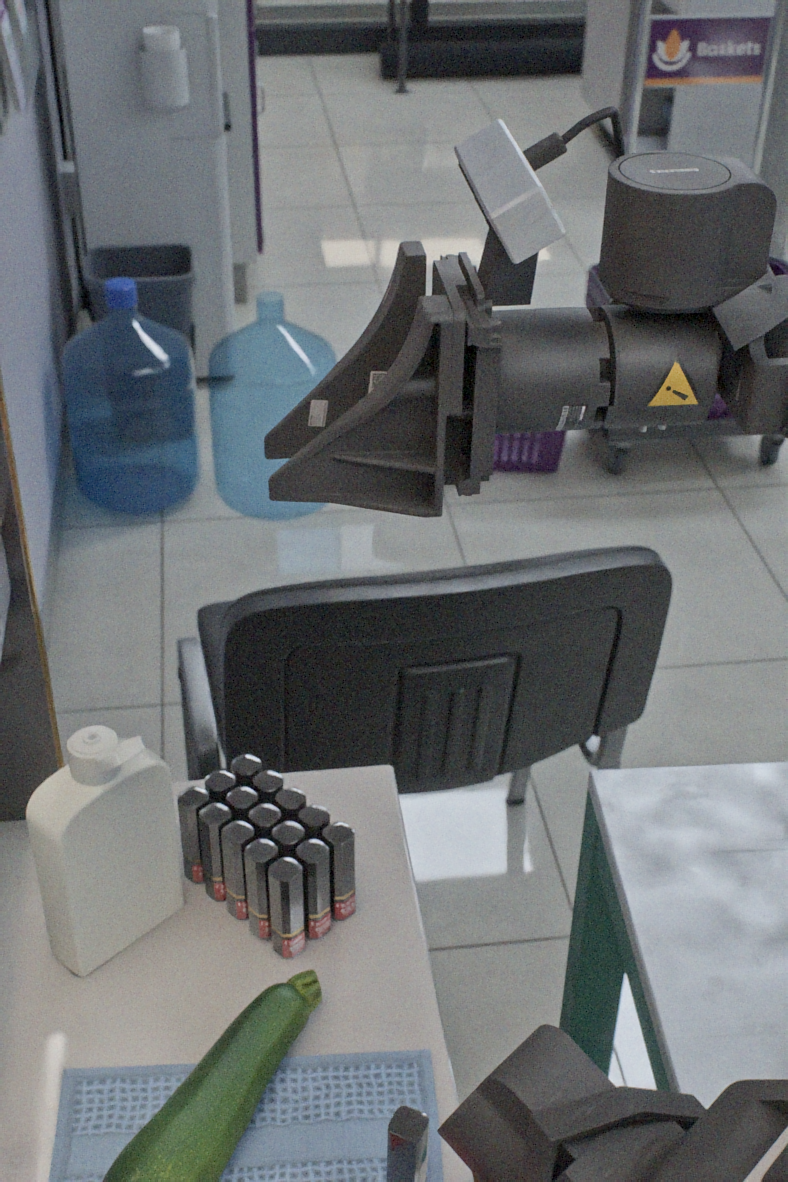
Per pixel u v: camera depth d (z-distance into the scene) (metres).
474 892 2.157
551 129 5.172
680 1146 0.508
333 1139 0.816
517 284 0.633
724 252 0.627
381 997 0.902
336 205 4.521
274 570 2.853
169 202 3.239
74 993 0.902
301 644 1.421
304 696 1.480
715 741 2.445
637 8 4.519
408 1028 0.883
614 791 1.025
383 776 1.069
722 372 0.693
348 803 1.045
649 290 0.627
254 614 1.391
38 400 2.789
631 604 1.493
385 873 0.989
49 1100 0.839
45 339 2.975
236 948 0.933
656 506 3.066
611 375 0.656
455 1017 1.969
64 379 2.883
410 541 2.944
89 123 3.117
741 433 3.102
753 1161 0.487
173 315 3.090
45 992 0.903
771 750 2.427
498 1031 1.951
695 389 0.655
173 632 2.682
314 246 4.242
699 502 3.081
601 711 1.612
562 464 3.208
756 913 0.933
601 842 1.019
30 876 0.983
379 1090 0.843
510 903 2.140
